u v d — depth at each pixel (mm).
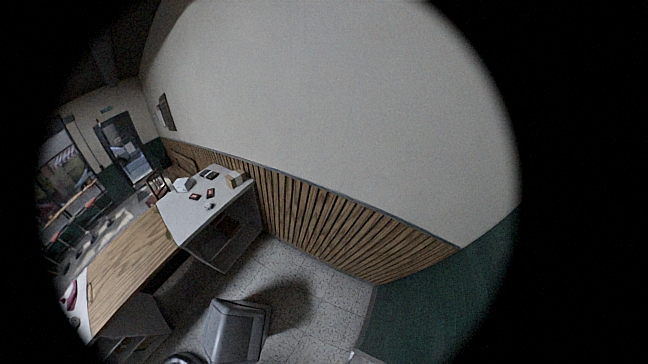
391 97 278
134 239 578
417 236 481
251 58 434
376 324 621
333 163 590
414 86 204
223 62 506
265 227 1587
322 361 569
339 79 343
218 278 1225
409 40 119
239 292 1127
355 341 659
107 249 461
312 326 851
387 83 257
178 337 641
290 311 984
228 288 1150
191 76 689
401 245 573
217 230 1182
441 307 230
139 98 1667
